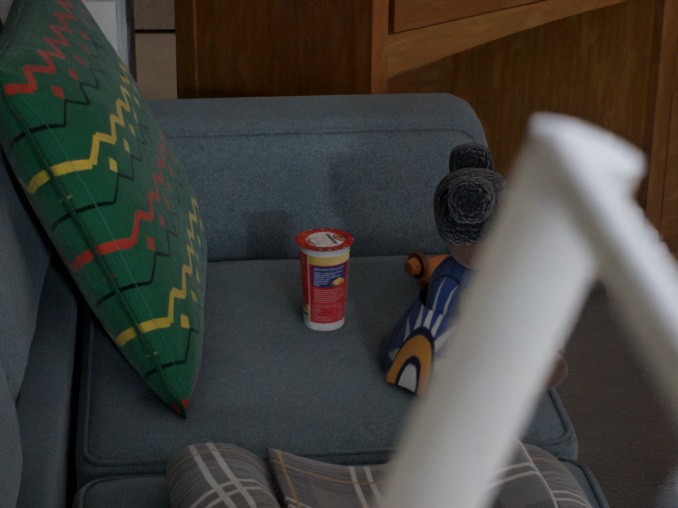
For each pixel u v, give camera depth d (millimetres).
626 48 2979
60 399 1885
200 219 2109
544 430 1884
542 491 1562
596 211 180
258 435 1858
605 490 2564
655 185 3029
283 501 1604
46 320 2057
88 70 1852
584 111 3100
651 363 155
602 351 2980
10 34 1838
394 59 2551
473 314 211
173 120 2275
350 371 1973
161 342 1851
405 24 2542
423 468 217
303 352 2008
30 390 1897
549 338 211
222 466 1609
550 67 3143
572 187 188
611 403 2809
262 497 1561
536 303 207
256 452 1847
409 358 1917
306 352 2009
